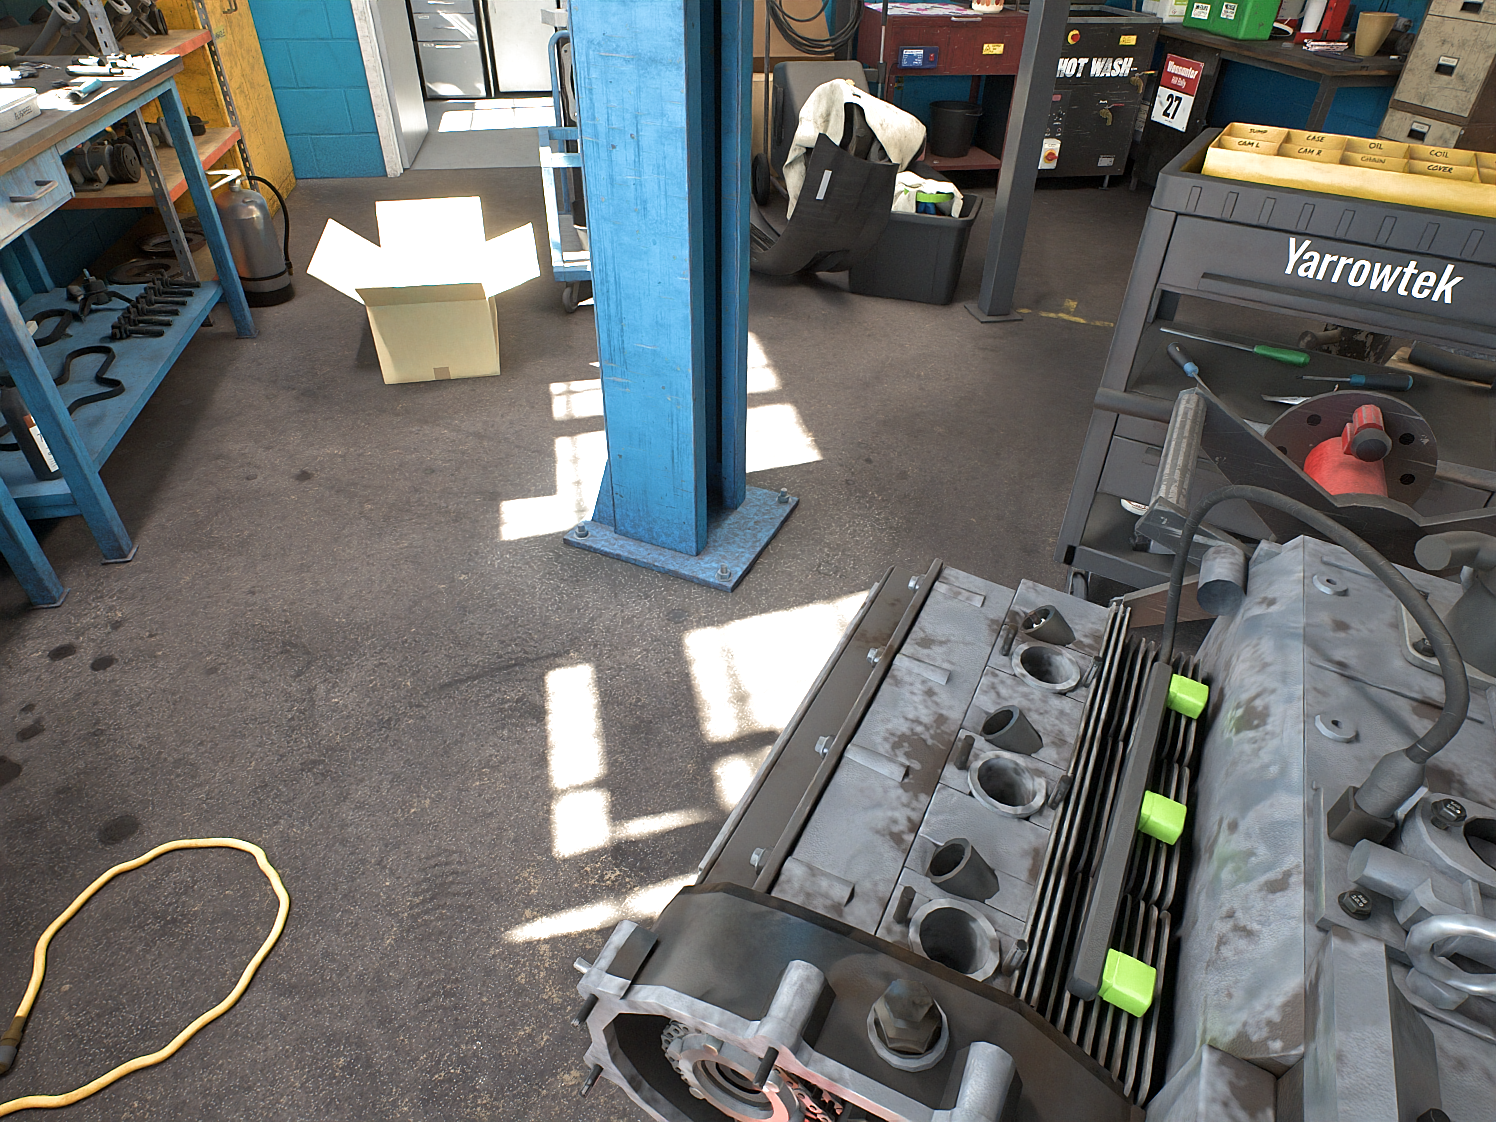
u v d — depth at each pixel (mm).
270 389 2986
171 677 1914
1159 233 1602
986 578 2253
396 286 2724
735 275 2056
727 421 2288
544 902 1514
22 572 2025
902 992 416
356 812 1650
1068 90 4808
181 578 2182
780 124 4398
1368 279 1473
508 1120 1247
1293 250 1507
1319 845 448
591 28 1638
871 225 3426
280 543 2304
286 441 2716
